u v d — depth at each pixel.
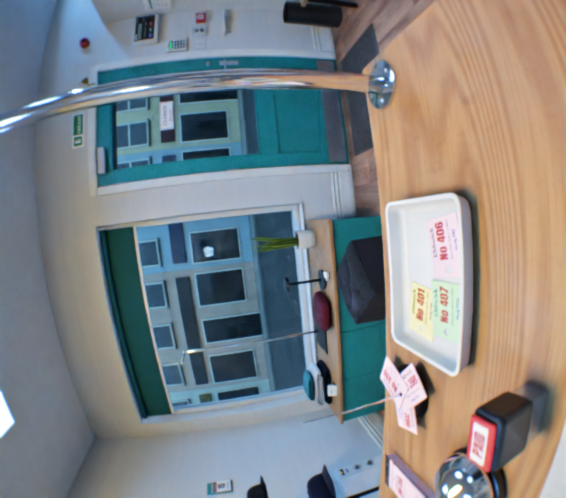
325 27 2.239
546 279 0.158
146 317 2.242
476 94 0.191
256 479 1.766
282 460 1.953
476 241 0.224
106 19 1.773
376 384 2.111
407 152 0.301
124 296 2.187
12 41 1.214
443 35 0.203
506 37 0.143
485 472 0.189
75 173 1.935
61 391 1.843
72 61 1.800
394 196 0.342
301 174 2.342
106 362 2.118
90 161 1.942
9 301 1.440
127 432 2.198
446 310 0.264
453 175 0.240
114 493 1.512
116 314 2.147
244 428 2.387
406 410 0.325
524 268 0.177
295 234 2.266
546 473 0.134
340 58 2.218
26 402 1.366
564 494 0.108
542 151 0.147
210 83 0.269
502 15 0.137
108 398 2.140
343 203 2.424
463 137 0.218
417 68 0.252
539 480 0.139
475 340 0.232
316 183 2.376
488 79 0.175
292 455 2.001
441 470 0.220
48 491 1.189
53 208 1.916
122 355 2.196
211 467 1.894
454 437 0.255
